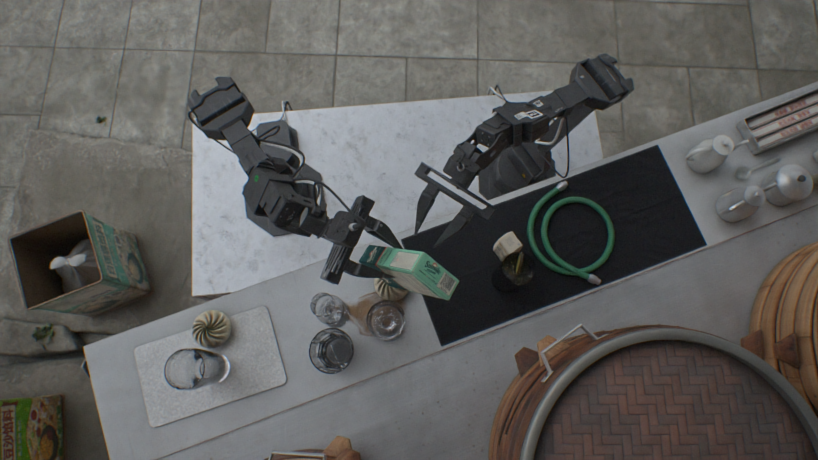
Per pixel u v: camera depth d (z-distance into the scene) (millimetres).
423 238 1291
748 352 914
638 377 913
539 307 1258
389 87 2218
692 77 2250
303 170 1481
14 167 2116
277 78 2219
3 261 1993
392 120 1528
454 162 863
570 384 917
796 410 905
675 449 875
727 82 2247
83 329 1939
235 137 998
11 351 1896
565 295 1265
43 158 2079
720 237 1303
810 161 1351
